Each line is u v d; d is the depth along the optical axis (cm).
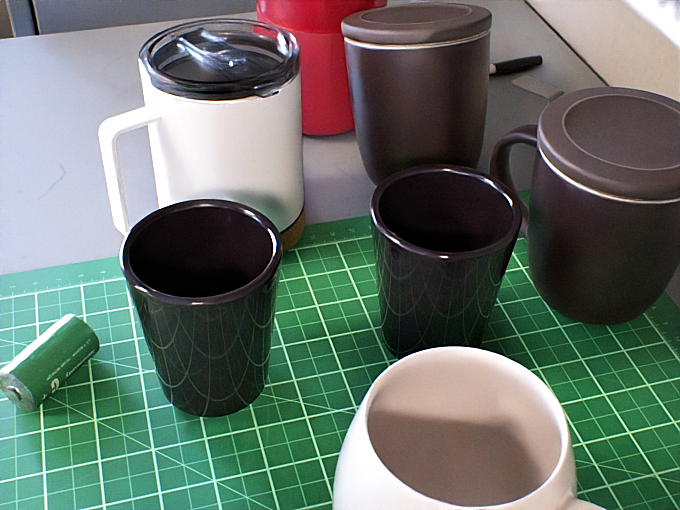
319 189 61.6
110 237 57.4
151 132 51.8
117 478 43.4
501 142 52.4
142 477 43.5
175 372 43.8
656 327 51.8
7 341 50.0
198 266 47.0
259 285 40.9
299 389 47.8
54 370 45.9
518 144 66.2
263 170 51.3
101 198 60.4
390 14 57.7
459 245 50.0
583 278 48.0
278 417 46.4
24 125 66.8
